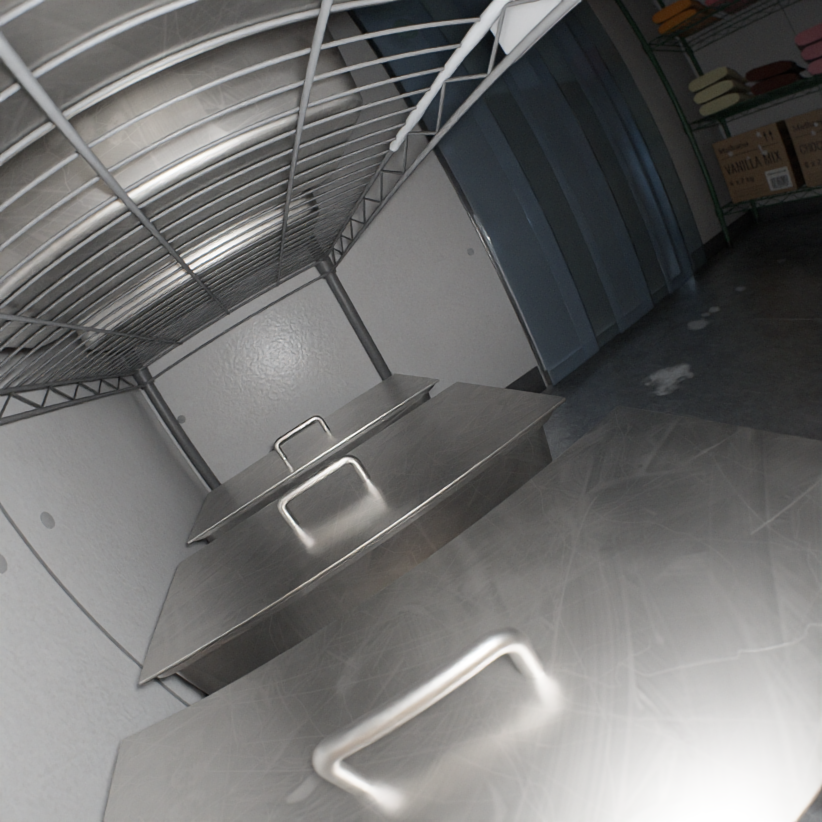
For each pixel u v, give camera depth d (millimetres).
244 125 189
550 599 132
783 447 122
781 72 700
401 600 172
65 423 388
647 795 59
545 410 269
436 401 407
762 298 798
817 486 98
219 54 171
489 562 167
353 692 133
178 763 122
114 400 565
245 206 287
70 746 152
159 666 200
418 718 111
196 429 756
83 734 170
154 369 710
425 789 86
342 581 243
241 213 293
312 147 248
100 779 153
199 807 98
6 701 132
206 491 772
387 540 250
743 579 93
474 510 272
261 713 138
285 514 296
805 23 632
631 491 158
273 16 104
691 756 61
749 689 66
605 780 68
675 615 99
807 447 114
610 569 129
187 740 134
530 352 1012
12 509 236
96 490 387
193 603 260
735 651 77
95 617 266
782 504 104
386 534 236
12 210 145
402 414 482
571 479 188
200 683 218
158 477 583
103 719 197
